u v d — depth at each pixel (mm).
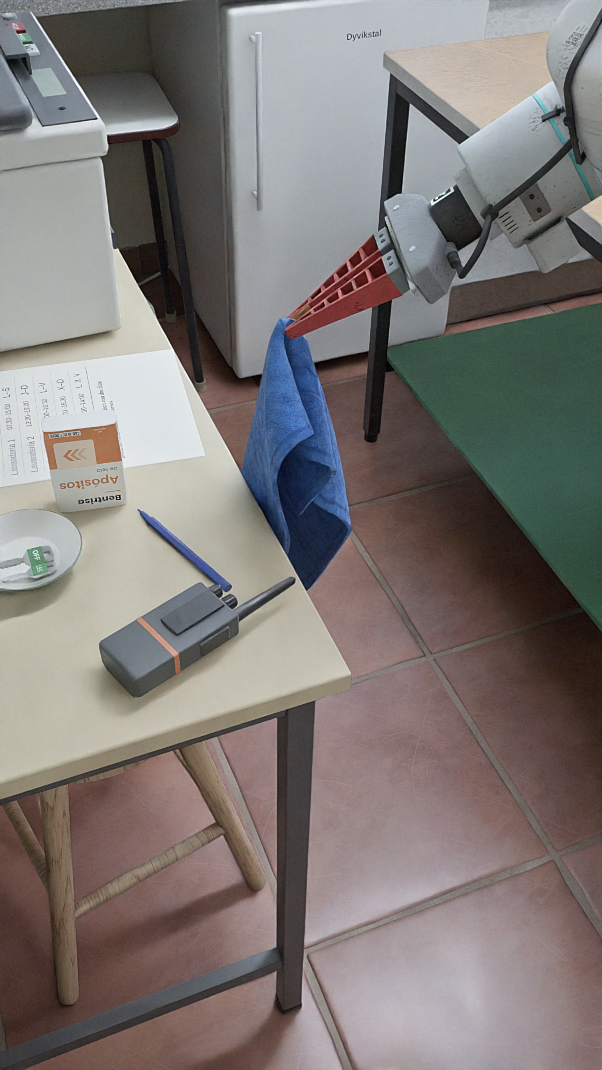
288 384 911
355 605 1942
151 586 956
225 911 1500
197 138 2213
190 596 904
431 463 2250
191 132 2245
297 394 914
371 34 1964
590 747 1717
